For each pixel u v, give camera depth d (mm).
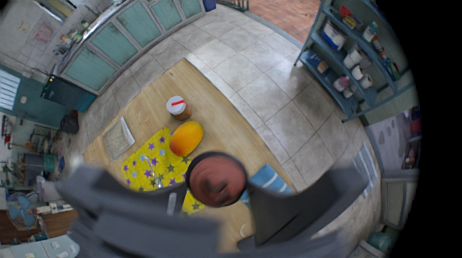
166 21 1354
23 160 1525
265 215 73
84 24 981
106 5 977
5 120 776
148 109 527
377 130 551
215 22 1438
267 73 1132
